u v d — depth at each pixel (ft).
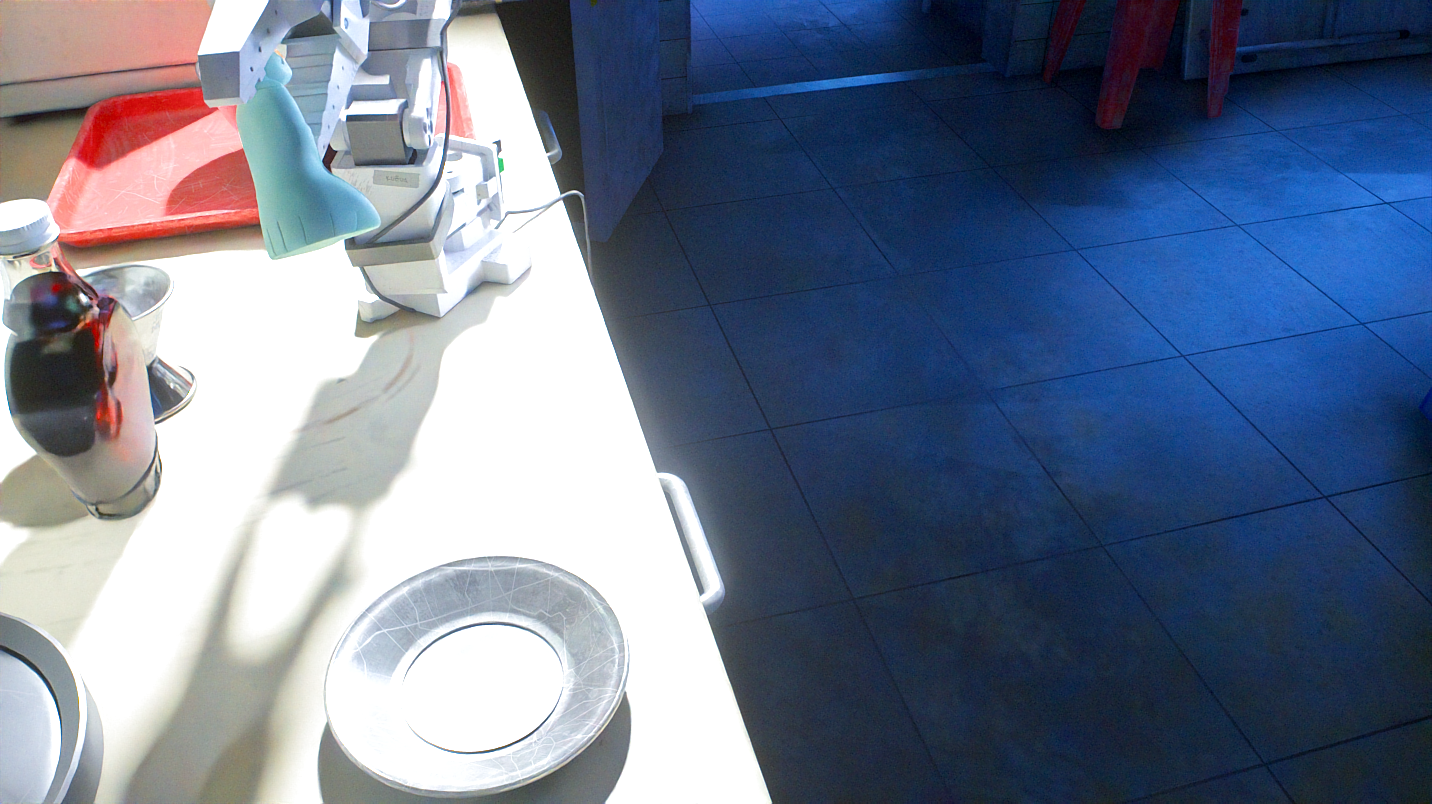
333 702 1.463
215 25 1.408
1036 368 6.818
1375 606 5.301
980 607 5.333
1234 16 9.148
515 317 2.272
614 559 1.742
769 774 4.635
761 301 7.424
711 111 9.799
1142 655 5.095
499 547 1.765
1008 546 5.646
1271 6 10.165
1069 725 4.804
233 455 1.945
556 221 2.577
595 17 7.056
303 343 2.209
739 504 5.907
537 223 2.571
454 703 1.516
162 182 2.740
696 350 6.996
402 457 1.937
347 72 1.650
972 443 6.274
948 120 9.618
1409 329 7.113
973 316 7.265
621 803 1.410
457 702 1.517
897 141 9.300
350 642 1.543
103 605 1.676
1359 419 6.406
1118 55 9.121
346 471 1.910
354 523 1.810
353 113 1.951
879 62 10.651
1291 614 5.271
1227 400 6.555
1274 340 7.028
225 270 2.426
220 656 1.599
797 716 4.859
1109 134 9.386
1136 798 4.522
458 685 1.539
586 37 7.062
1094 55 10.468
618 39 7.562
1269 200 8.470
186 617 1.657
